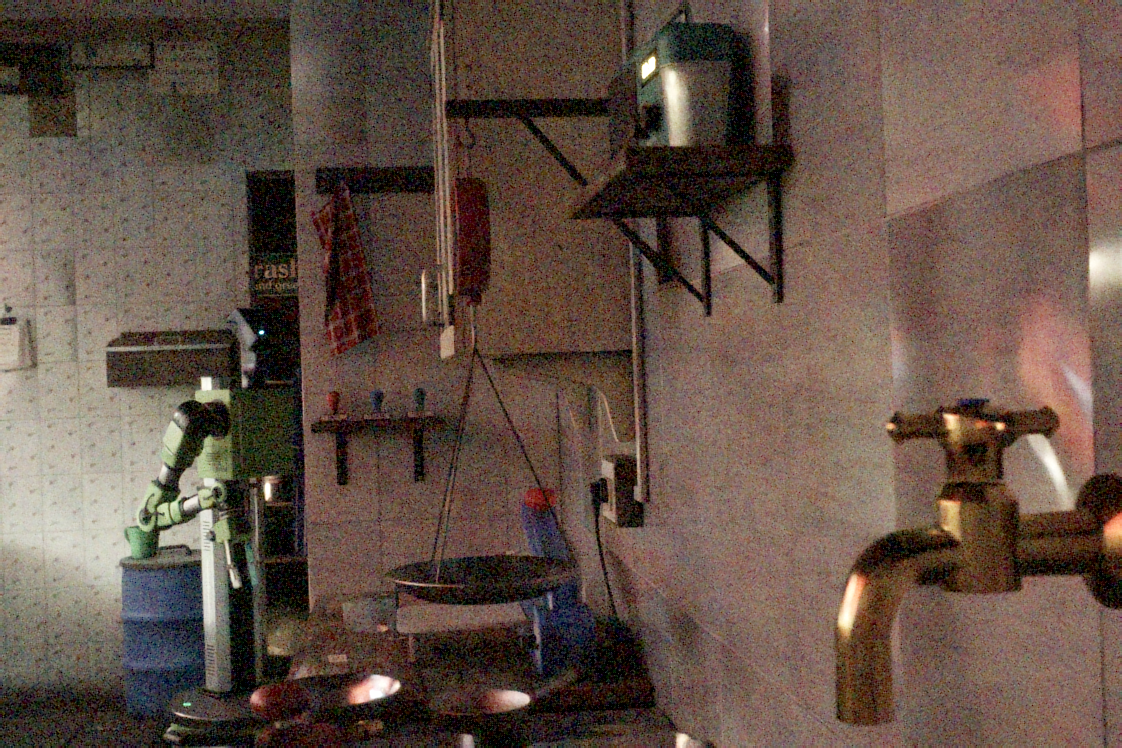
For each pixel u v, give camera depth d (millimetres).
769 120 1337
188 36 3242
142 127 5280
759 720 1454
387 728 1823
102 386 5255
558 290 2092
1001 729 862
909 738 1021
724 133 1292
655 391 1972
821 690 1234
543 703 2057
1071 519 529
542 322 2089
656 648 2035
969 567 519
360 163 3122
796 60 1243
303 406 3103
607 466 2167
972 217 879
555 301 2092
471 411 3146
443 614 2337
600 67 2102
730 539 1553
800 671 1298
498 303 2082
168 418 5283
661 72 1295
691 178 1305
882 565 519
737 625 1535
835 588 1183
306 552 3354
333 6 3117
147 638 4842
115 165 5267
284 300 7572
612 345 2101
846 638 520
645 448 2049
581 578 2866
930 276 951
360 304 3089
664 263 1609
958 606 922
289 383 7344
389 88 3131
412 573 1899
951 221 912
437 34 2323
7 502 5212
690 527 1767
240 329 3973
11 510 5213
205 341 5126
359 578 3114
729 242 1312
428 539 3133
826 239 1178
